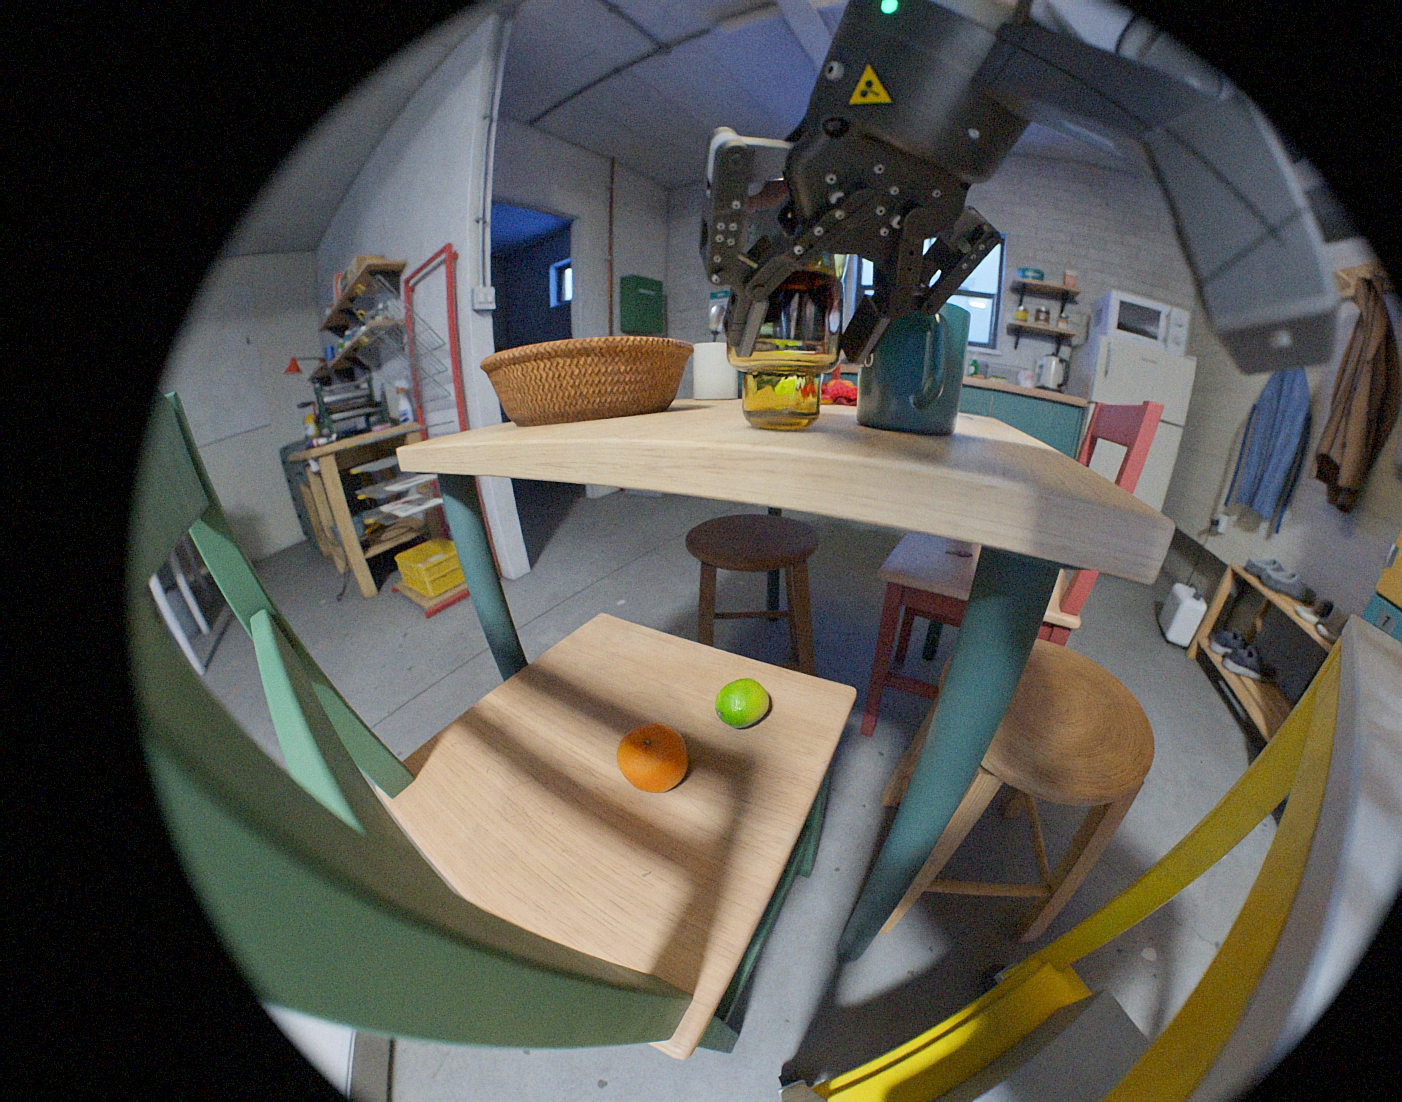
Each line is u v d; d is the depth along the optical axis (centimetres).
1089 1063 17.4
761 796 32.9
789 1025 41.6
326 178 79.9
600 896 23.4
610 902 23.1
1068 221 160.6
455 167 78.1
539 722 37.8
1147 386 146.8
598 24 63.8
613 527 222.2
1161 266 148.4
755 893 25.1
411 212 93.7
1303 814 6.0
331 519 147.9
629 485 20.6
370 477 208.0
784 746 38.2
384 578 157.0
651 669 47.2
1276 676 90.3
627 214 211.8
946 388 24.8
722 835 29.3
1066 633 64.4
